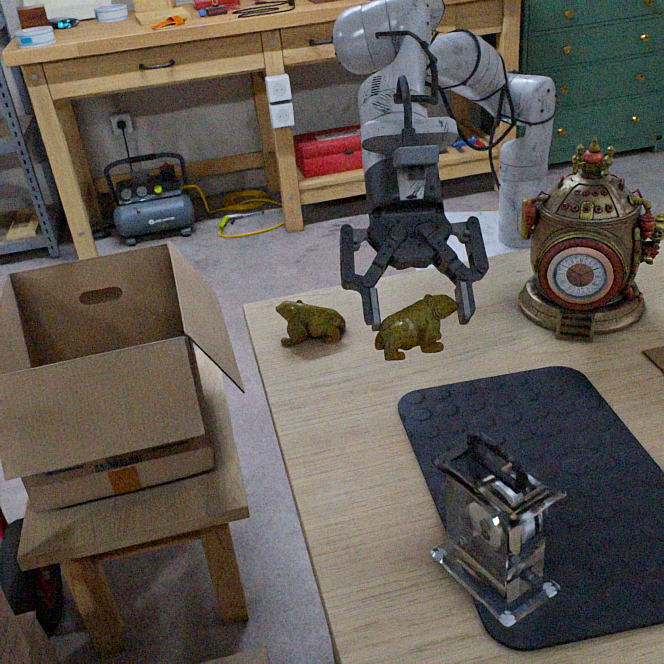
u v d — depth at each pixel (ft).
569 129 11.287
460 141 11.002
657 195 10.427
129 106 11.177
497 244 5.063
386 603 1.961
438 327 2.310
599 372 2.726
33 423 3.875
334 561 2.098
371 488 2.330
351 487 2.342
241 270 9.675
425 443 2.465
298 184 10.298
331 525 2.214
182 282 4.660
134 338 5.400
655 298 3.125
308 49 9.354
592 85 11.016
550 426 2.477
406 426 2.549
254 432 6.808
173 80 9.176
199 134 11.615
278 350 3.062
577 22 10.493
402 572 2.042
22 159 9.828
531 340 2.947
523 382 2.696
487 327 3.059
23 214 11.103
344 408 2.690
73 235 9.849
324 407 2.706
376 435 2.545
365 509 2.256
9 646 3.449
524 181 4.741
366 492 2.317
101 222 11.578
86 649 5.010
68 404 3.907
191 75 9.194
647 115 11.467
